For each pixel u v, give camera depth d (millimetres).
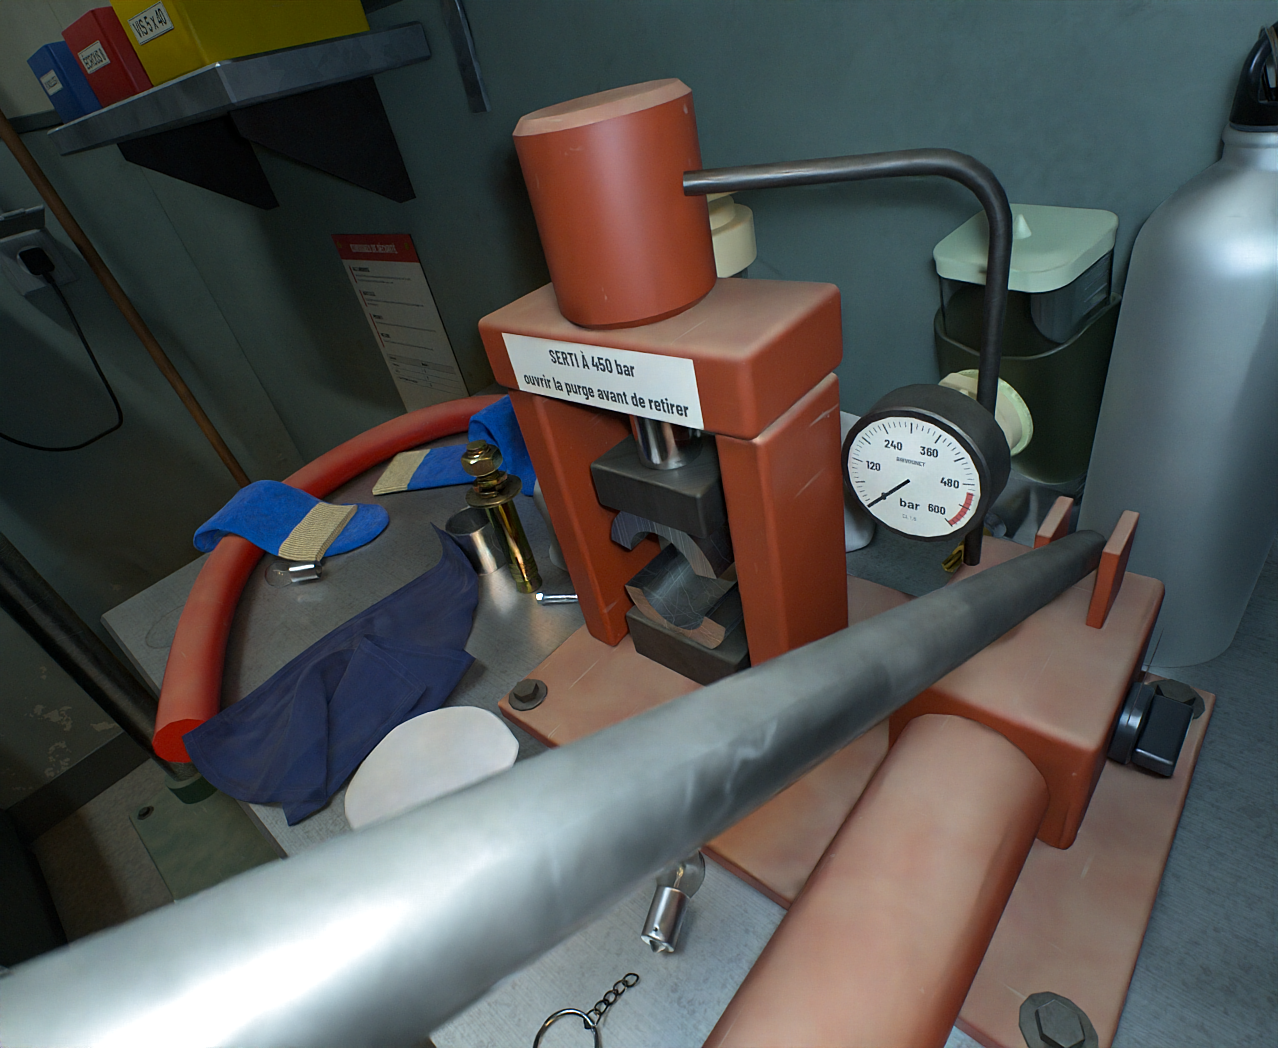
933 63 413
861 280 518
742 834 326
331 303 1128
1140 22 347
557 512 388
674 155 246
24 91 1204
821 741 98
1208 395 282
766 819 330
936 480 279
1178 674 361
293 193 1008
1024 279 327
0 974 984
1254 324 261
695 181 248
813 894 242
